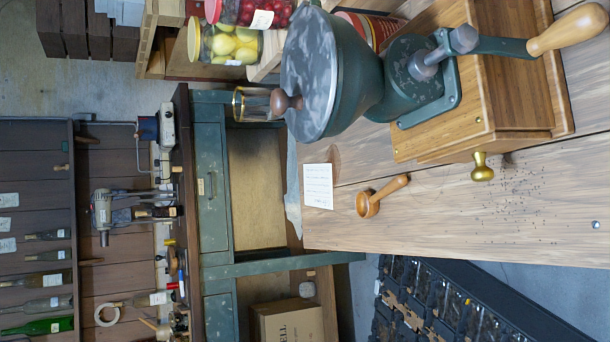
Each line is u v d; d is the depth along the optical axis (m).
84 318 2.235
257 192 2.704
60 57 2.236
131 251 2.357
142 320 2.153
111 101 2.445
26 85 2.293
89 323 2.241
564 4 0.402
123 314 2.306
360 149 0.731
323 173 0.853
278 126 2.716
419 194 0.598
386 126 0.662
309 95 0.354
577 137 0.404
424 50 0.375
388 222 0.666
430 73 0.373
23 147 2.222
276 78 0.976
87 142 2.292
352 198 0.761
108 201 1.983
